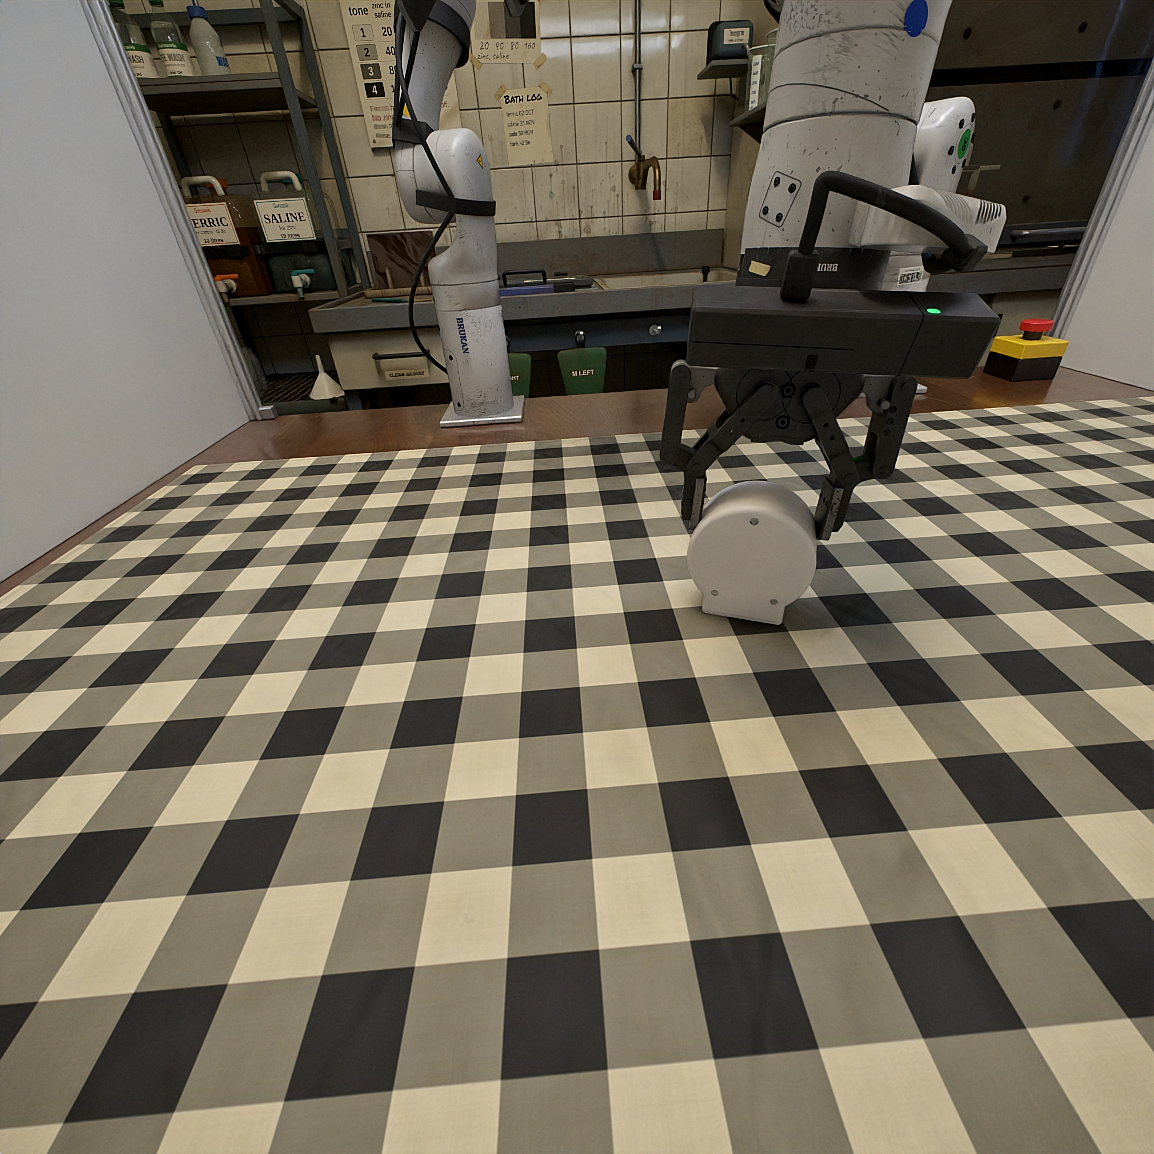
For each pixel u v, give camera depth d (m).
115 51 0.625
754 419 0.313
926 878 0.223
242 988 0.203
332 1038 0.189
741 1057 0.179
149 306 0.671
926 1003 0.188
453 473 0.628
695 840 0.242
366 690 0.334
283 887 0.234
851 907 0.215
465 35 0.627
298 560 0.475
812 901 0.218
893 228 0.212
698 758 0.279
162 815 0.267
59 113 0.565
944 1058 0.176
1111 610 0.360
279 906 0.228
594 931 0.213
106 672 0.361
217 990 0.203
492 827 0.253
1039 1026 0.181
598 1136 0.165
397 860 0.242
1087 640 0.337
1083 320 0.839
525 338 1.486
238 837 0.255
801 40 0.229
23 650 0.387
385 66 1.622
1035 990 0.190
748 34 1.483
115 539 0.530
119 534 0.539
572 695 0.321
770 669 0.330
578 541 0.477
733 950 0.205
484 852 0.243
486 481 0.603
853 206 0.243
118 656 0.375
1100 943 0.201
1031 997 0.188
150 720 0.322
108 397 0.599
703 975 0.199
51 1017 0.199
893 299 0.230
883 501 0.511
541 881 0.230
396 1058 0.183
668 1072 0.177
